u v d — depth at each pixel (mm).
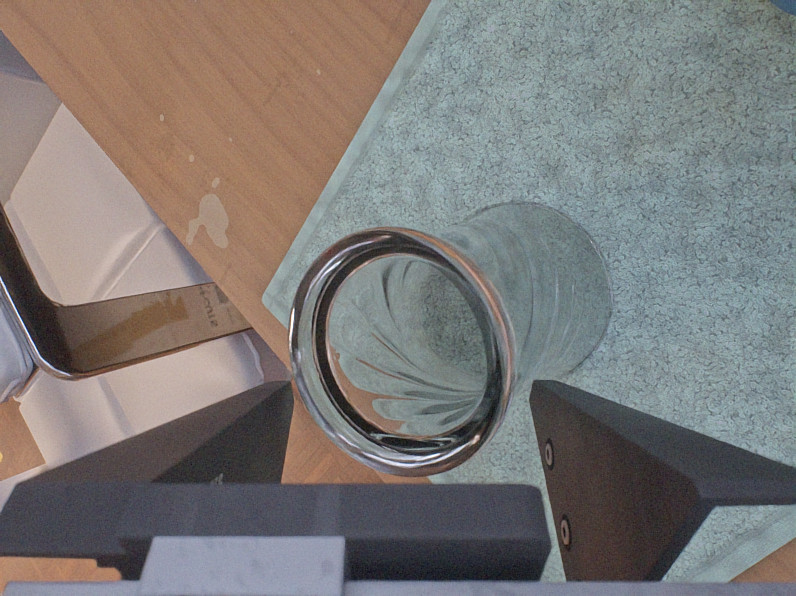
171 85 344
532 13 232
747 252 208
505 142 245
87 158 778
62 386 887
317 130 297
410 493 71
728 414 218
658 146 217
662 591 67
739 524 222
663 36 210
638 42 215
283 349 331
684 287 219
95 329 554
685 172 213
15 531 73
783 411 209
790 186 198
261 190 321
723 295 213
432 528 68
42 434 943
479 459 274
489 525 68
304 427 1298
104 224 776
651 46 213
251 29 308
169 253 733
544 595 67
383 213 280
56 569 1954
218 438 106
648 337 228
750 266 208
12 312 512
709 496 75
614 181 226
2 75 741
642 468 93
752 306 209
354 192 286
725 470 81
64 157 799
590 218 233
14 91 770
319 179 301
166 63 343
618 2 216
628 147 222
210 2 319
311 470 1307
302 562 65
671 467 83
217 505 70
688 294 219
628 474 99
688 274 218
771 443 213
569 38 226
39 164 839
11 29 414
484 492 71
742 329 212
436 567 72
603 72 222
